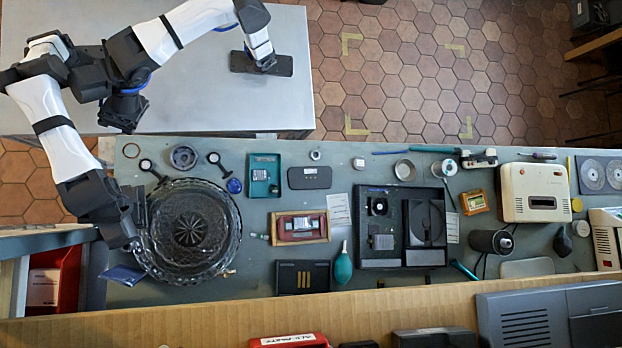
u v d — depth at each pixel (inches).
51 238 27.24
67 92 36.72
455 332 20.62
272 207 39.31
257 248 38.26
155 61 24.60
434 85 89.08
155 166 36.99
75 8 38.13
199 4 23.79
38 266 36.38
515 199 44.09
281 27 43.64
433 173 44.67
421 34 90.41
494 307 21.50
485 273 44.55
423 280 42.38
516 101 94.62
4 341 16.34
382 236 40.16
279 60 42.51
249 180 38.29
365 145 43.16
